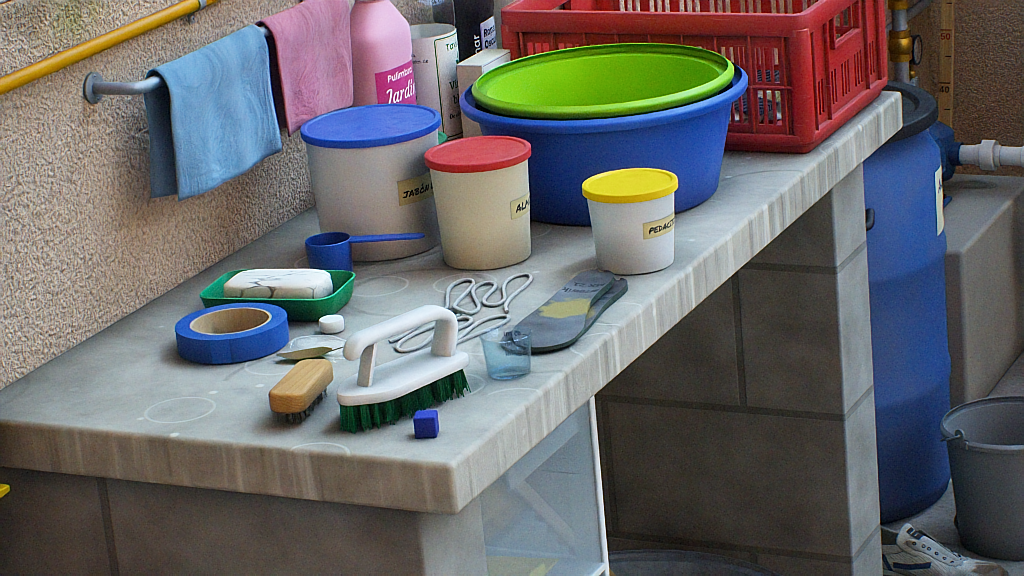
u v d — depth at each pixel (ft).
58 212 8.778
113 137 9.038
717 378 11.403
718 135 9.714
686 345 11.417
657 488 11.712
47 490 8.340
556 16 10.557
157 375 8.514
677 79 10.167
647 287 8.923
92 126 8.923
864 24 10.778
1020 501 12.663
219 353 8.543
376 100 10.197
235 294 8.976
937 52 17.288
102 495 8.248
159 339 8.858
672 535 11.757
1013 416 13.169
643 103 9.415
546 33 10.626
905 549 12.520
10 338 8.583
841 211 10.997
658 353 11.489
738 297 11.233
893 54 15.126
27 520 8.417
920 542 12.504
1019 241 15.268
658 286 8.922
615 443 11.732
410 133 9.340
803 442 11.321
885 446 13.164
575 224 9.656
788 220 9.951
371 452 7.705
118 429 8.074
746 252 9.573
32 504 8.386
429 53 10.484
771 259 11.108
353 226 9.439
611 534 11.895
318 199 9.525
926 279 13.092
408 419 7.934
